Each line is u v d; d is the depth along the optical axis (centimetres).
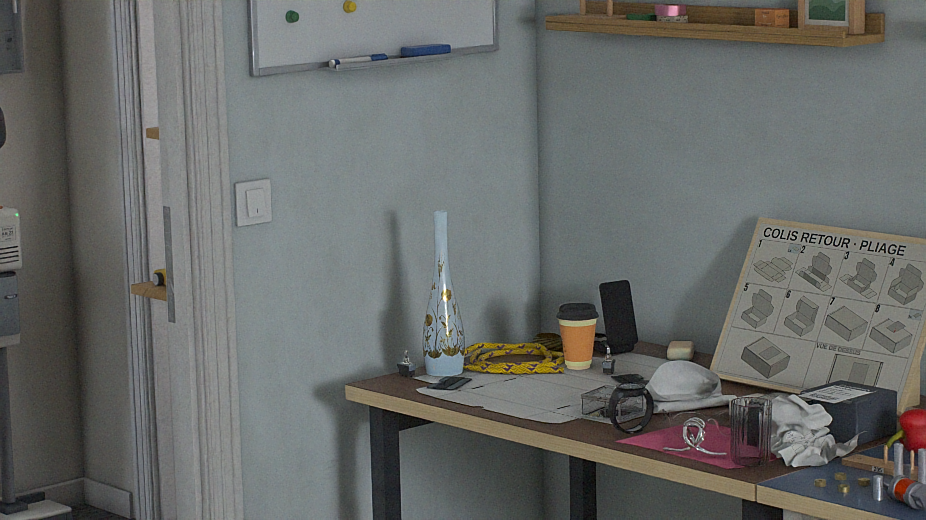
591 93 460.9
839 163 416.6
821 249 415.0
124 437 606.5
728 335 422.7
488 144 464.9
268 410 433.7
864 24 404.9
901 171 406.6
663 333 455.2
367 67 431.6
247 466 431.8
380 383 425.6
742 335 420.5
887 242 405.5
